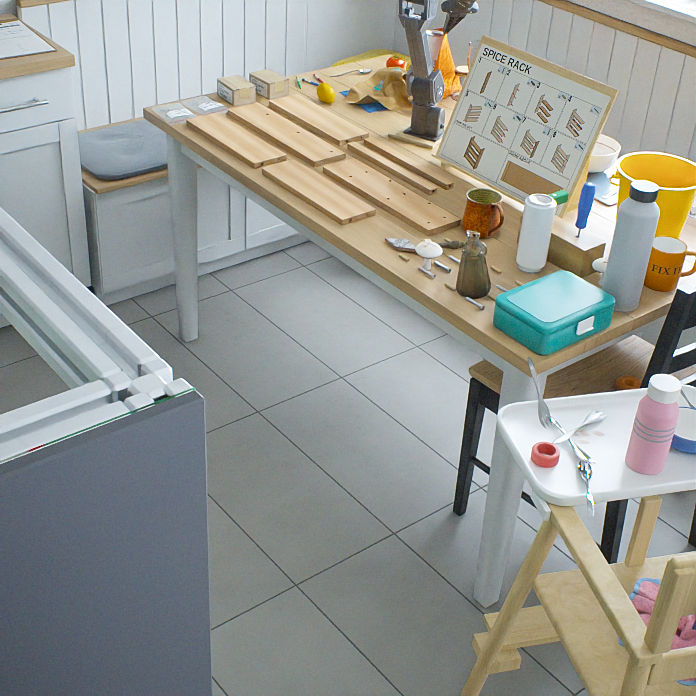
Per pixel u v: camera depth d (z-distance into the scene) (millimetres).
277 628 2478
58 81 3068
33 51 3028
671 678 1573
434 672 2398
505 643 2069
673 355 2164
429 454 3022
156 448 311
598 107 2491
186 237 3211
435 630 2498
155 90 3729
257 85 3147
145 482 315
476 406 2608
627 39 3412
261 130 2908
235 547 2684
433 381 3312
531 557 1845
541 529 1805
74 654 331
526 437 1899
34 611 312
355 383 3282
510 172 2664
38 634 317
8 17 3271
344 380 3294
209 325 3504
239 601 2539
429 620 2522
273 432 3066
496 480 2363
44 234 3286
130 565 328
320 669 2388
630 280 2210
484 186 2725
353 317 3589
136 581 333
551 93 2584
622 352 2665
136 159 3368
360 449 3024
